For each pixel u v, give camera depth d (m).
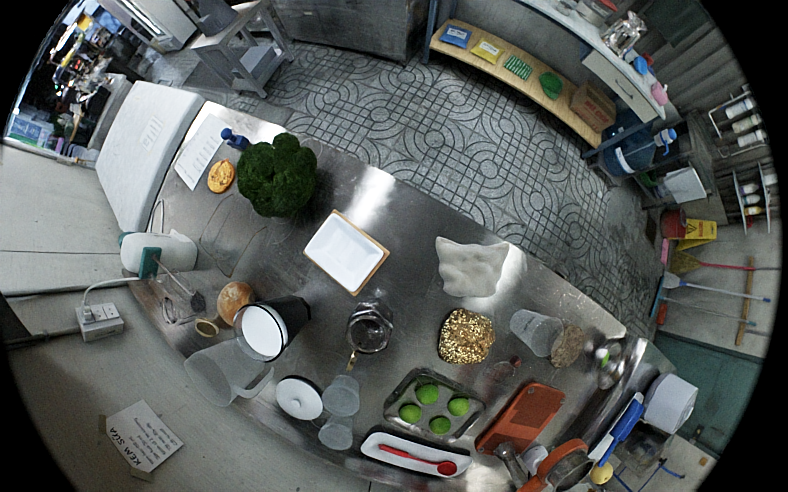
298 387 0.389
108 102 0.479
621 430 0.241
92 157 1.633
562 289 0.381
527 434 0.351
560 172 1.227
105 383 0.140
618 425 0.262
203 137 0.439
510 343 0.383
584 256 1.193
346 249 0.382
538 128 1.248
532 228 1.225
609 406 0.306
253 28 1.246
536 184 1.234
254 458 0.261
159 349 0.329
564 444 0.208
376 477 0.320
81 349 0.130
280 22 1.129
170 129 0.456
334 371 0.398
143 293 0.387
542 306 0.383
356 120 1.310
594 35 0.458
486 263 0.372
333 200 0.413
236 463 0.226
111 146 0.496
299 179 0.323
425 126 1.286
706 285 0.591
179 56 1.523
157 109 0.471
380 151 1.292
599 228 1.192
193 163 0.437
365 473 0.322
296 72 1.359
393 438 0.381
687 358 0.569
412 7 0.815
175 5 0.893
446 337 0.365
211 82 1.413
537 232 1.222
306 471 0.293
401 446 0.379
